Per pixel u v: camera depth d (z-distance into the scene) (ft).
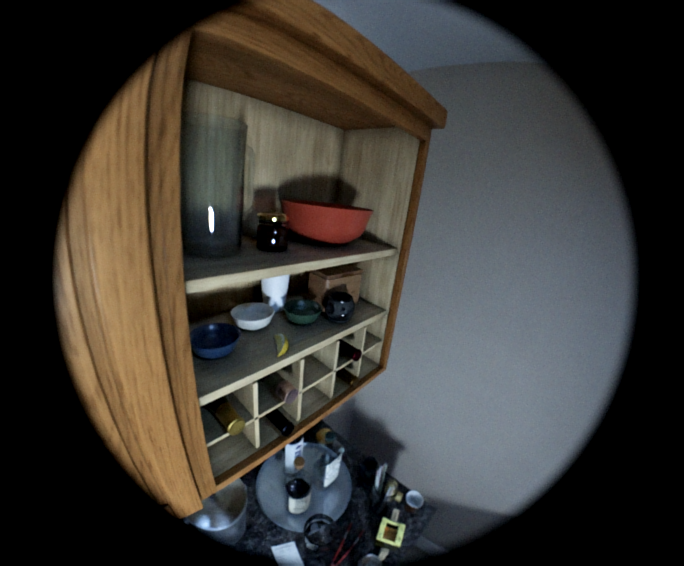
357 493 2.849
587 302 2.336
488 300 3.017
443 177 3.138
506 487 3.093
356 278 2.558
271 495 2.683
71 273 0.630
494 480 3.208
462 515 3.603
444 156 3.083
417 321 3.697
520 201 2.628
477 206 2.935
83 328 0.690
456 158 2.994
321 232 1.899
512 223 2.719
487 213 2.876
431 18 1.976
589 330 2.346
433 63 2.842
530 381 2.803
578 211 2.280
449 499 3.739
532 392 2.799
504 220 2.768
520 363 2.860
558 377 2.594
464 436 3.452
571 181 2.274
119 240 0.714
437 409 3.688
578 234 2.313
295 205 1.848
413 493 2.751
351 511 2.632
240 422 1.375
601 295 2.237
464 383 3.360
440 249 3.315
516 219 2.685
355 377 2.301
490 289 2.984
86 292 0.690
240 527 2.055
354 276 2.526
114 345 0.771
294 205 1.854
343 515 2.578
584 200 2.225
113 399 0.817
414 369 3.853
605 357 2.247
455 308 3.303
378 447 4.612
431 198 3.284
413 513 2.649
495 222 2.835
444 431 3.657
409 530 2.450
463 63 2.695
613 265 2.127
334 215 1.827
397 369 4.061
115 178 0.658
